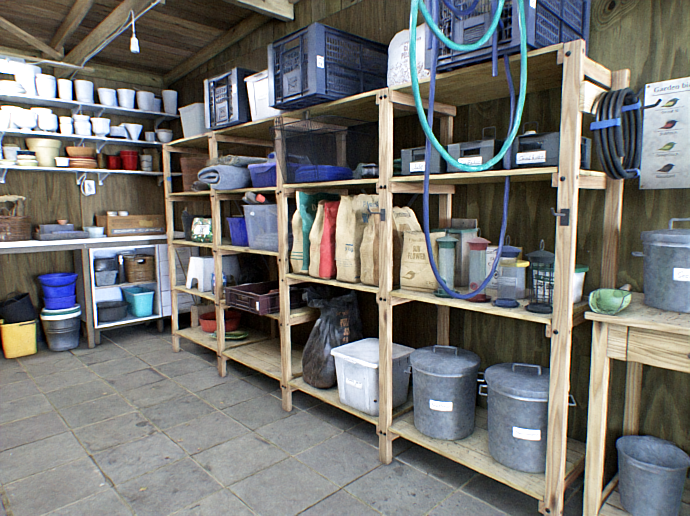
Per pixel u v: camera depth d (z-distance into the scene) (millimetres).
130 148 4613
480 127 2279
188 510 1843
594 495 1559
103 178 4363
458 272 2144
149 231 4313
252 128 2877
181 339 4217
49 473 2110
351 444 2340
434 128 2474
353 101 2152
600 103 1429
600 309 1525
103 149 4443
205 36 3877
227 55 3924
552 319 1532
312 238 2419
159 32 3759
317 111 2374
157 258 4313
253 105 2707
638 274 1836
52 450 2308
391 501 1888
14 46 3864
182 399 2907
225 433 2466
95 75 4343
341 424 2556
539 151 1558
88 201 4387
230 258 3673
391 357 2113
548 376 1814
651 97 1753
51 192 4172
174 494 1946
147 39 3878
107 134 4457
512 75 1739
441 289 1925
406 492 1946
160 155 4824
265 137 3261
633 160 1562
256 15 3484
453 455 1881
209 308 4090
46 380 3244
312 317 2861
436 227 2519
